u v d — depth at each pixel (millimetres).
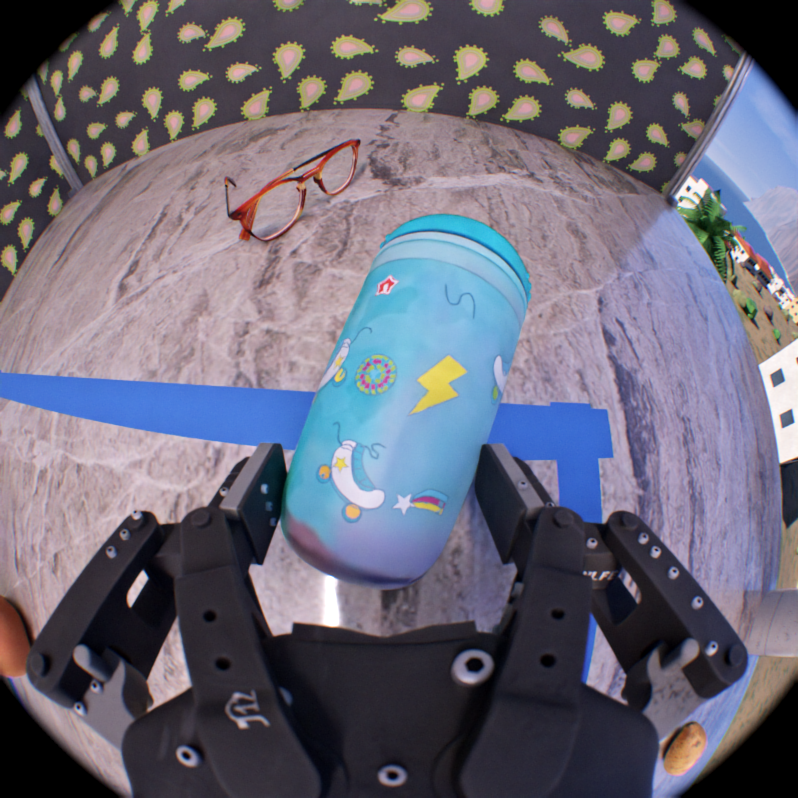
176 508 131
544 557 53
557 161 307
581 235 237
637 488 153
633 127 259
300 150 261
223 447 146
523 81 252
